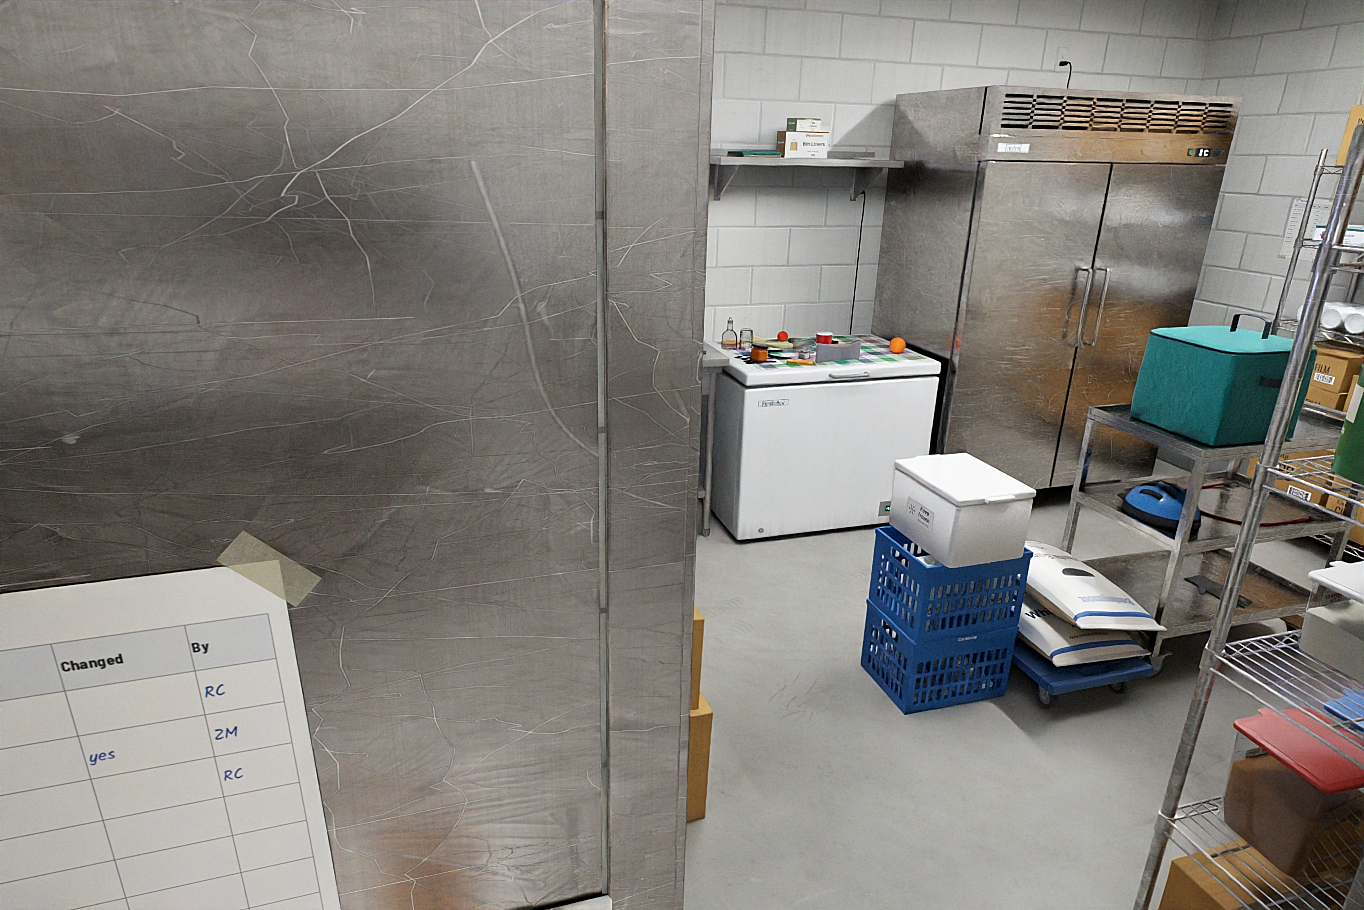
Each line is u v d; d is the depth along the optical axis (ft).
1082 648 9.207
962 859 7.360
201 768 1.298
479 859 1.525
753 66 13.151
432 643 1.350
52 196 1.002
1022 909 6.890
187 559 1.191
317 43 1.029
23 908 1.289
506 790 1.491
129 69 0.982
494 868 1.542
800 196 14.104
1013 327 12.917
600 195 1.200
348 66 1.046
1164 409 9.636
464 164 1.124
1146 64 15.216
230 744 1.299
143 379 1.097
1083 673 9.366
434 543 1.293
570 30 1.107
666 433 1.329
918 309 13.702
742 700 9.399
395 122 1.083
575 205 1.185
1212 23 15.336
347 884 1.458
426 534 1.284
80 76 0.971
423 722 1.394
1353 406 4.387
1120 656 9.261
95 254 1.034
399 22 1.047
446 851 1.497
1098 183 12.494
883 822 7.742
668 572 1.418
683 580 1.433
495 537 1.320
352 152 1.080
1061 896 7.020
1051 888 7.094
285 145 1.055
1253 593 10.516
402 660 1.344
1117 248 12.996
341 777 1.383
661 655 1.472
